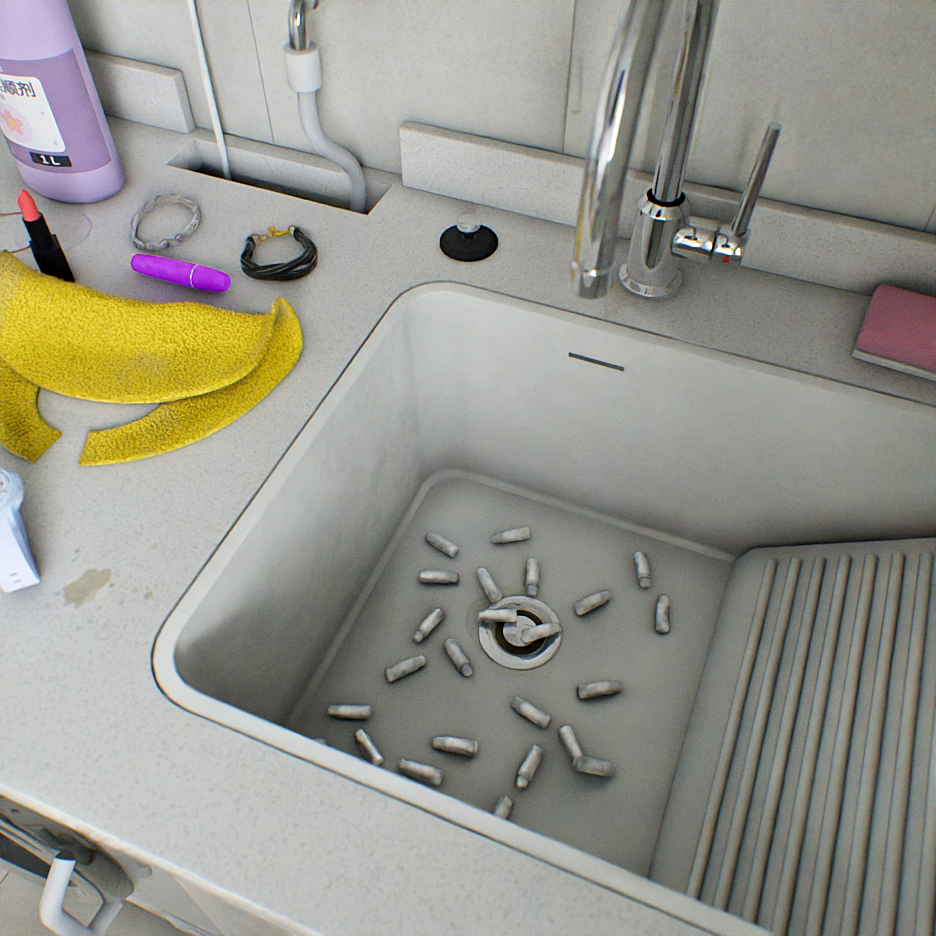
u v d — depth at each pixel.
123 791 0.497
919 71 0.638
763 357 0.713
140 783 0.500
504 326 0.773
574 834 0.701
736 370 0.711
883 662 0.677
